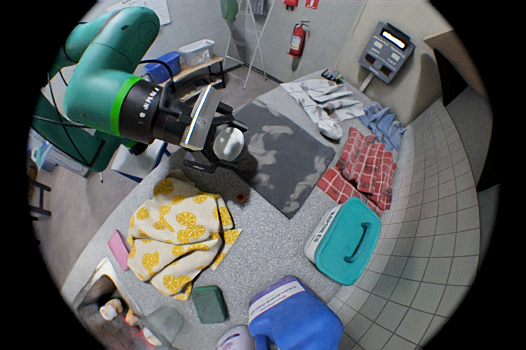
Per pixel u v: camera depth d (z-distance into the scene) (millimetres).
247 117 421
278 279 260
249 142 385
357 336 101
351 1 496
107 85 88
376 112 539
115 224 250
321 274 269
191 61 1199
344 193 351
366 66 465
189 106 188
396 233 233
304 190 331
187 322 185
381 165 395
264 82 1944
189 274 226
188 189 299
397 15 179
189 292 218
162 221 261
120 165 497
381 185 346
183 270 218
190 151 210
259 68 1978
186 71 1235
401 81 397
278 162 369
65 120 135
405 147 428
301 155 384
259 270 266
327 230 245
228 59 1803
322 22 853
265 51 1631
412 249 158
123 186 1109
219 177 343
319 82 535
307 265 277
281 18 1063
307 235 307
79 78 54
